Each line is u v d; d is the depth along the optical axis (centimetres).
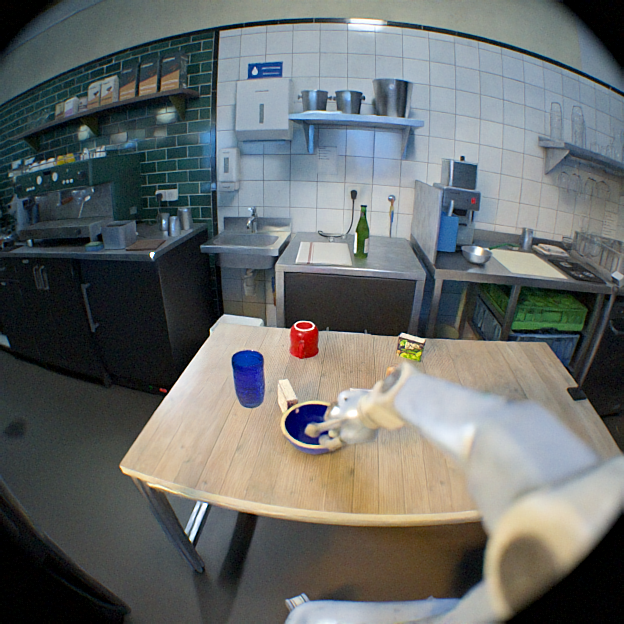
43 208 171.7
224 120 175.4
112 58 162.6
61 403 165.3
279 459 69.2
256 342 115.2
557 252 158.8
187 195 195.1
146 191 196.9
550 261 147.7
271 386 93.6
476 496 18.8
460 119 158.3
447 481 61.1
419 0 132.7
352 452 71.3
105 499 112.6
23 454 120.6
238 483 62.2
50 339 176.9
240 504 59.0
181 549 81.3
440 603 34.1
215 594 81.5
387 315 141.0
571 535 8.2
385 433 76.6
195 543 86.8
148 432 73.0
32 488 103.6
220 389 91.2
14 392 163.2
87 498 110.1
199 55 160.5
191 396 87.5
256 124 162.7
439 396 31.2
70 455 130.8
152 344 168.9
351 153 175.0
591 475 11.5
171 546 98.5
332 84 161.3
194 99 171.8
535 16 119.7
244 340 116.1
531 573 9.2
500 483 16.4
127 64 164.3
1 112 180.7
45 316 170.1
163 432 73.7
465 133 160.9
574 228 168.3
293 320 147.4
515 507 13.1
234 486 61.3
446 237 133.4
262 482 62.9
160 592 77.4
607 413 145.0
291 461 68.7
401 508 56.0
